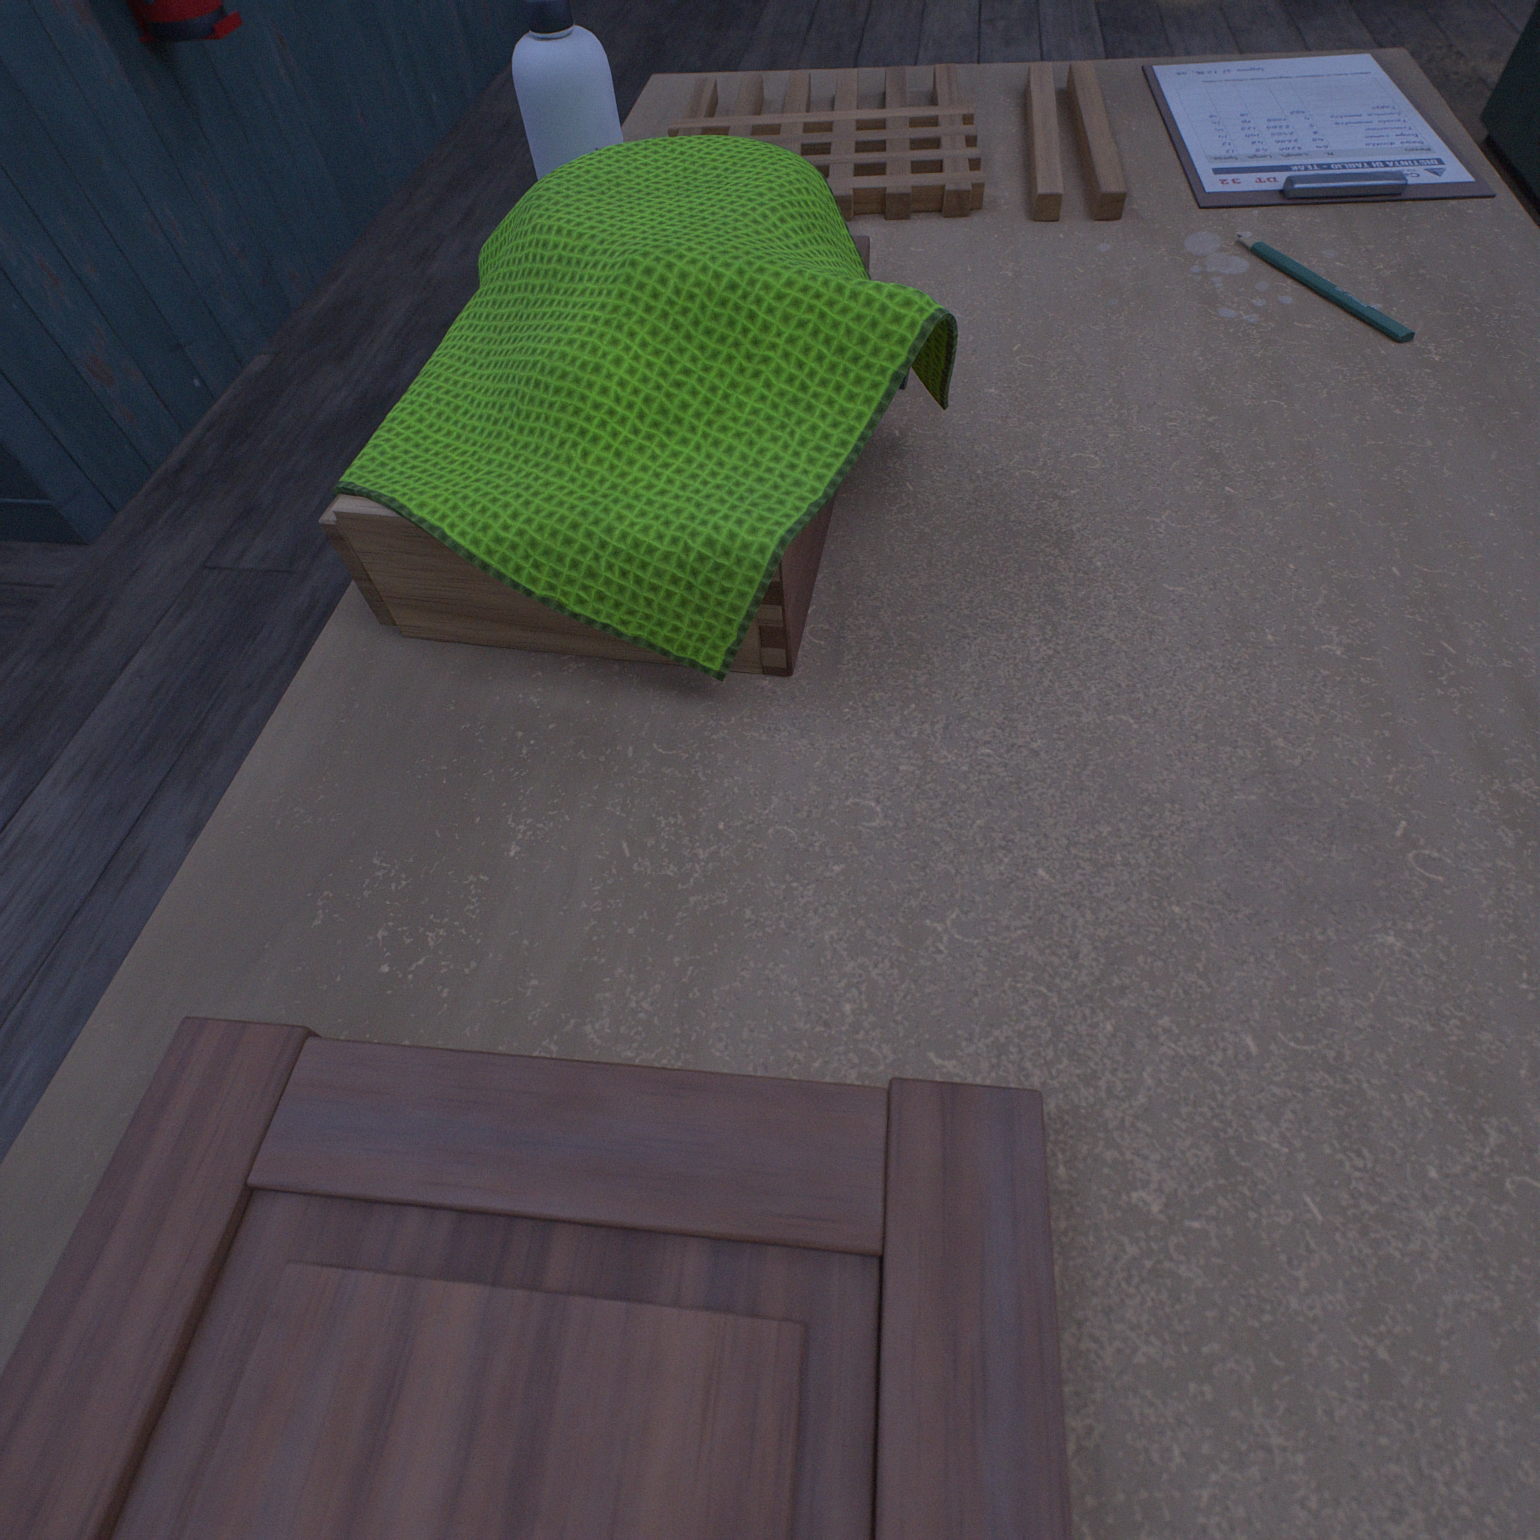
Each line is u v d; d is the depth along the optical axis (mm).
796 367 429
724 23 3622
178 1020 383
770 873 405
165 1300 301
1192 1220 313
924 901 392
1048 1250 292
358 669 499
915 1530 254
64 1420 283
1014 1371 273
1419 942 366
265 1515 268
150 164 1966
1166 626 477
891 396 424
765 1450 269
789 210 474
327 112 2513
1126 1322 297
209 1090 342
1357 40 3051
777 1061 355
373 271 2548
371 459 464
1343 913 376
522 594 461
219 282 2178
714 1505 262
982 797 422
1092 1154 328
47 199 1747
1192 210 747
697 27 3616
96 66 1828
